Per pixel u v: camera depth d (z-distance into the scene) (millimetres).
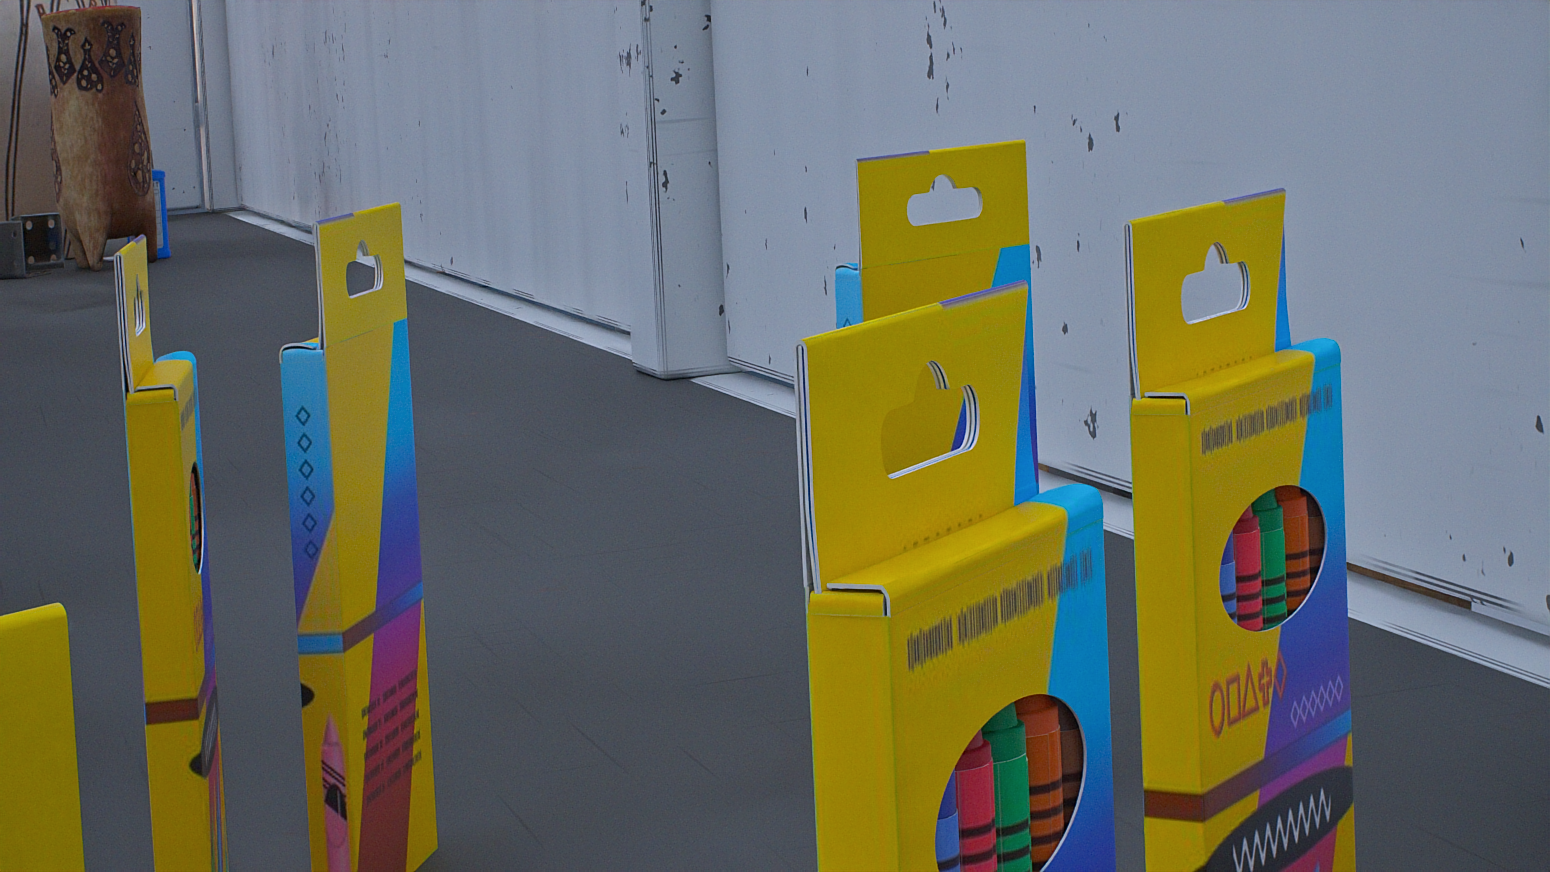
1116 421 965
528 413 1338
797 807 628
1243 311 429
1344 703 442
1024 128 1025
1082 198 979
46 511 1148
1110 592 831
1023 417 325
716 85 1405
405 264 2354
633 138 1439
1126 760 646
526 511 1056
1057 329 1009
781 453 1151
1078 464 999
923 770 285
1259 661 416
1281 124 835
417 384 1491
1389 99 773
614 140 1613
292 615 892
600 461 1168
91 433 1390
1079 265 986
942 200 1111
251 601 920
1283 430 422
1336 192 806
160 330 1921
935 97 1111
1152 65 917
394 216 601
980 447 314
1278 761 422
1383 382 787
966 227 660
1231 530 408
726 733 699
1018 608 304
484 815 642
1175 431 398
